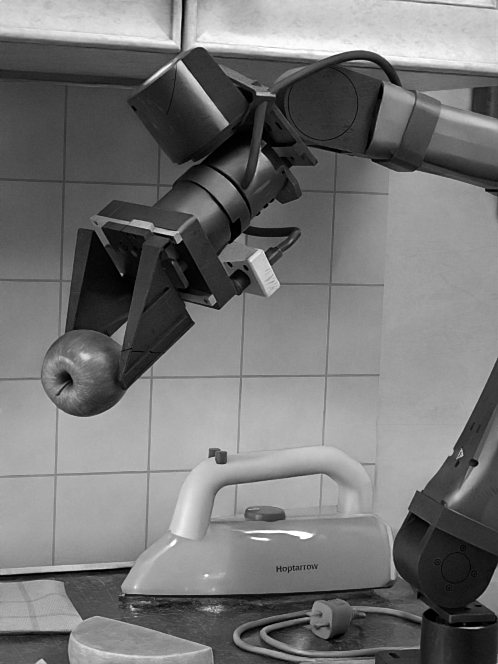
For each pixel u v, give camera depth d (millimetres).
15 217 1514
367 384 1678
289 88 1105
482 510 1167
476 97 1683
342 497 1565
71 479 1565
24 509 1550
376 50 1268
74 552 1575
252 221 1607
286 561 1498
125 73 1465
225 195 1084
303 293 1638
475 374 1737
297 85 1106
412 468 1720
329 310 1651
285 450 1530
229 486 1631
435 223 1698
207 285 1059
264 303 1623
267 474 1512
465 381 1733
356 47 1262
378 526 1542
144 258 1037
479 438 1177
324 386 1659
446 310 1715
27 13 1160
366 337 1671
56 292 1538
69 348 1042
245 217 1097
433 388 1719
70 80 1529
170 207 1077
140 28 1193
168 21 1200
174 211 1057
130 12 1189
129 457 1586
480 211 1717
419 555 1163
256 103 1080
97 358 1039
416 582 1172
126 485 1588
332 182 1636
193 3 1201
